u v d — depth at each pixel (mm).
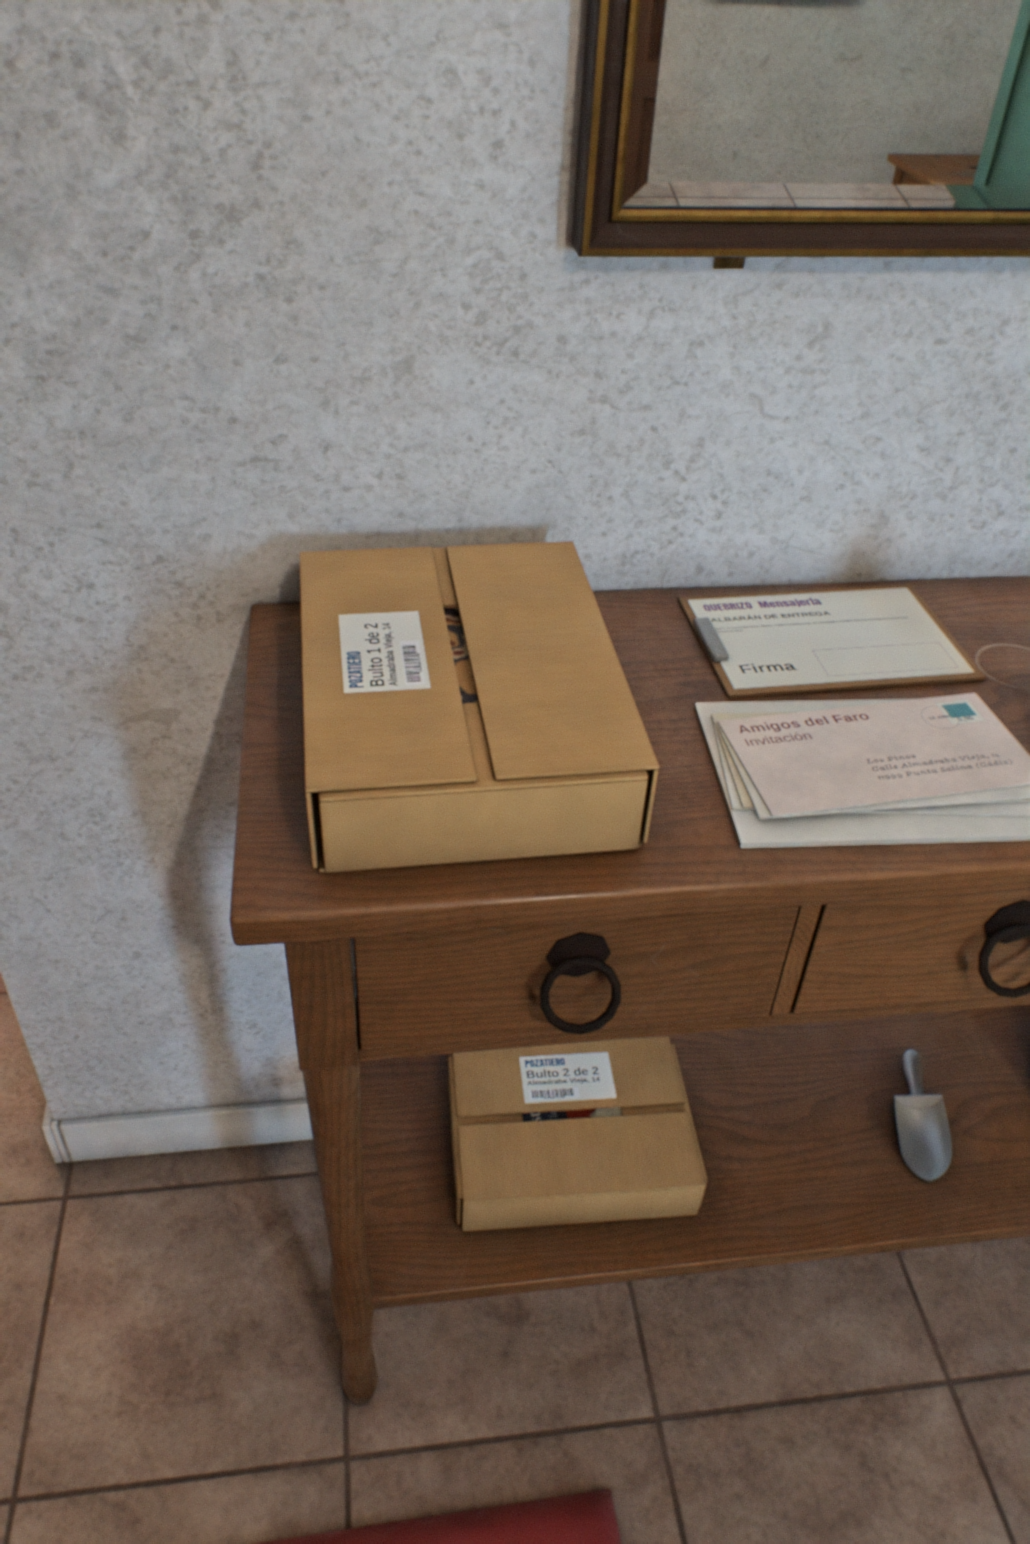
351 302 891
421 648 866
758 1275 1437
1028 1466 1284
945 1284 1438
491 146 836
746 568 1090
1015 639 1043
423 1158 1293
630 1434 1292
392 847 778
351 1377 1254
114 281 860
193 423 934
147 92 788
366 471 979
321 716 800
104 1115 1480
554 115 829
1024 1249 1477
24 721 1091
